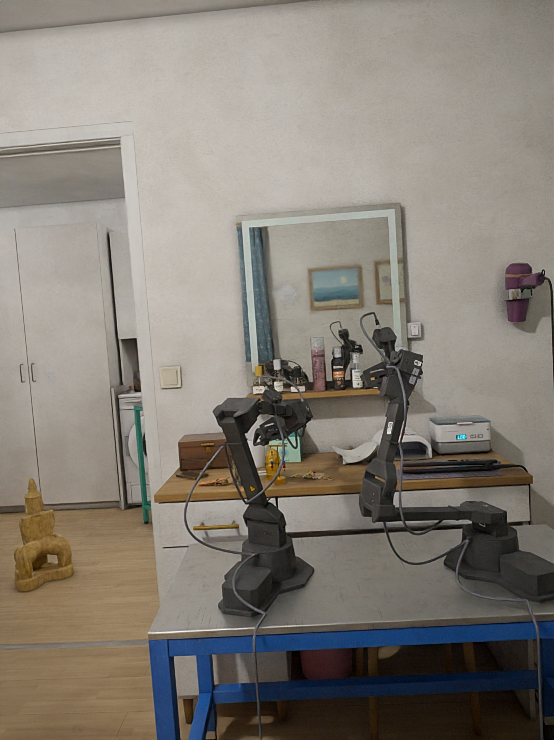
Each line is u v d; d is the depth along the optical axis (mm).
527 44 1978
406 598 1206
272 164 2057
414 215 2042
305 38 2018
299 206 2062
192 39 2040
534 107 1992
